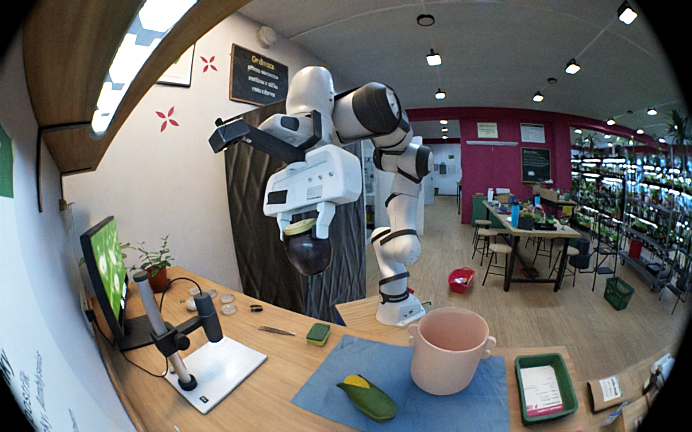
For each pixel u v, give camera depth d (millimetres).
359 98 369
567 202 2685
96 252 338
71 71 84
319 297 1580
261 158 1356
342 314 986
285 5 1385
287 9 1448
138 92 210
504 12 1113
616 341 649
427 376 357
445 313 456
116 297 413
